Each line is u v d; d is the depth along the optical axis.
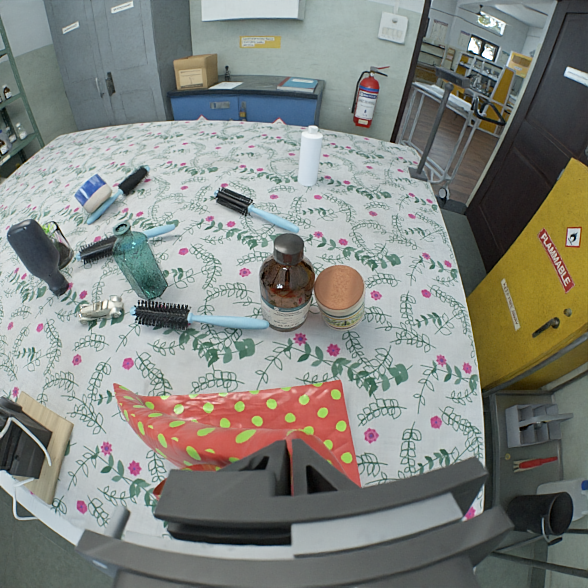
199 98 1.314
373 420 0.361
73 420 0.311
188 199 0.634
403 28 1.078
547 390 1.008
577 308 0.656
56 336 0.389
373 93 1.416
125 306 0.443
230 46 1.357
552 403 0.884
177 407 0.350
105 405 0.336
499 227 1.620
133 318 0.430
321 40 1.278
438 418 0.362
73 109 1.307
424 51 5.846
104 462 0.285
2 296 0.420
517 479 0.760
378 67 1.364
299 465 0.090
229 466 0.079
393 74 1.380
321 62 1.407
